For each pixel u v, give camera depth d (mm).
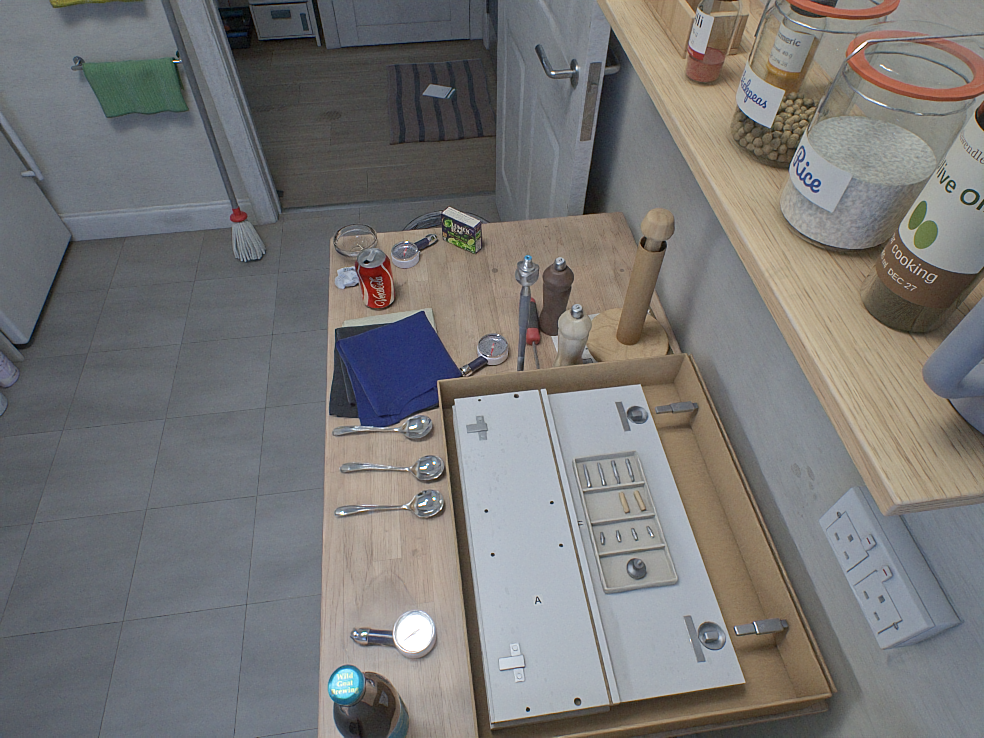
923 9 564
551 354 1155
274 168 2750
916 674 664
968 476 393
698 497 976
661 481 939
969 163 374
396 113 3006
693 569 857
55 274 2280
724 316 1009
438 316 1212
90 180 2283
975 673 586
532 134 1774
